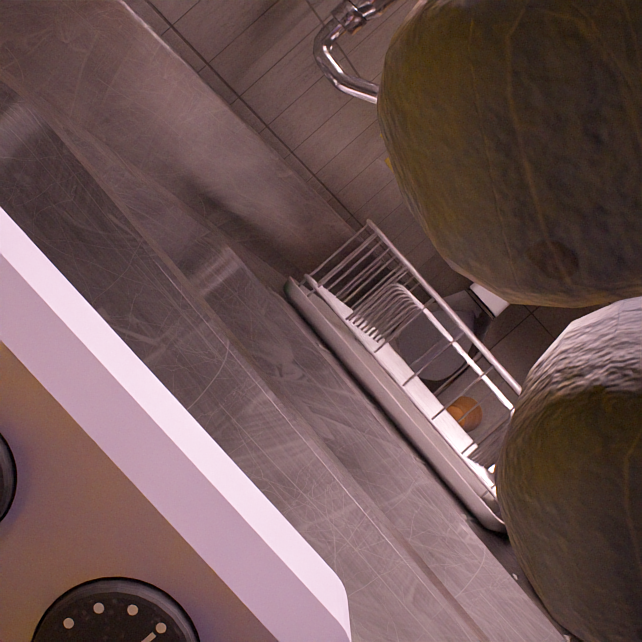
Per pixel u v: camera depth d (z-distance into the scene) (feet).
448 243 0.240
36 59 3.873
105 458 0.499
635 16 0.214
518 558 0.270
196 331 3.590
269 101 5.272
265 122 5.379
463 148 0.228
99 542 0.502
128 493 0.500
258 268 5.589
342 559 3.446
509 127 0.224
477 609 4.948
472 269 0.239
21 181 3.732
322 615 0.511
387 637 3.401
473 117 0.225
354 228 6.820
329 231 6.220
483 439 8.748
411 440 5.395
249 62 4.955
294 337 5.197
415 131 0.233
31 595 0.503
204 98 4.629
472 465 5.417
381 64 5.651
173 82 4.428
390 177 6.625
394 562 3.422
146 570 0.503
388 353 6.145
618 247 0.228
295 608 0.509
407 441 5.426
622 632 0.256
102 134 4.388
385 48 5.565
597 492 0.246
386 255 7.413
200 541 0.503
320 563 0.559
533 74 0.220
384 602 3.414
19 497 0.500
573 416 0.248
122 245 3.657
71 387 0.499
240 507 0.516
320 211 5.983
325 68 4.520
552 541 0.255
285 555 0.519
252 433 3.528
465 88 0.224
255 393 3.541
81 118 4.243
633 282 0.232
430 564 4.998
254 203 5.494
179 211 4.828
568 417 0.248
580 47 0.217
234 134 4.955
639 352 0.254
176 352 3.592
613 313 0.270
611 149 0.222
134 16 4.023
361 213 6.731
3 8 3.617
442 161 0.232
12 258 0.508
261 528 0.519
